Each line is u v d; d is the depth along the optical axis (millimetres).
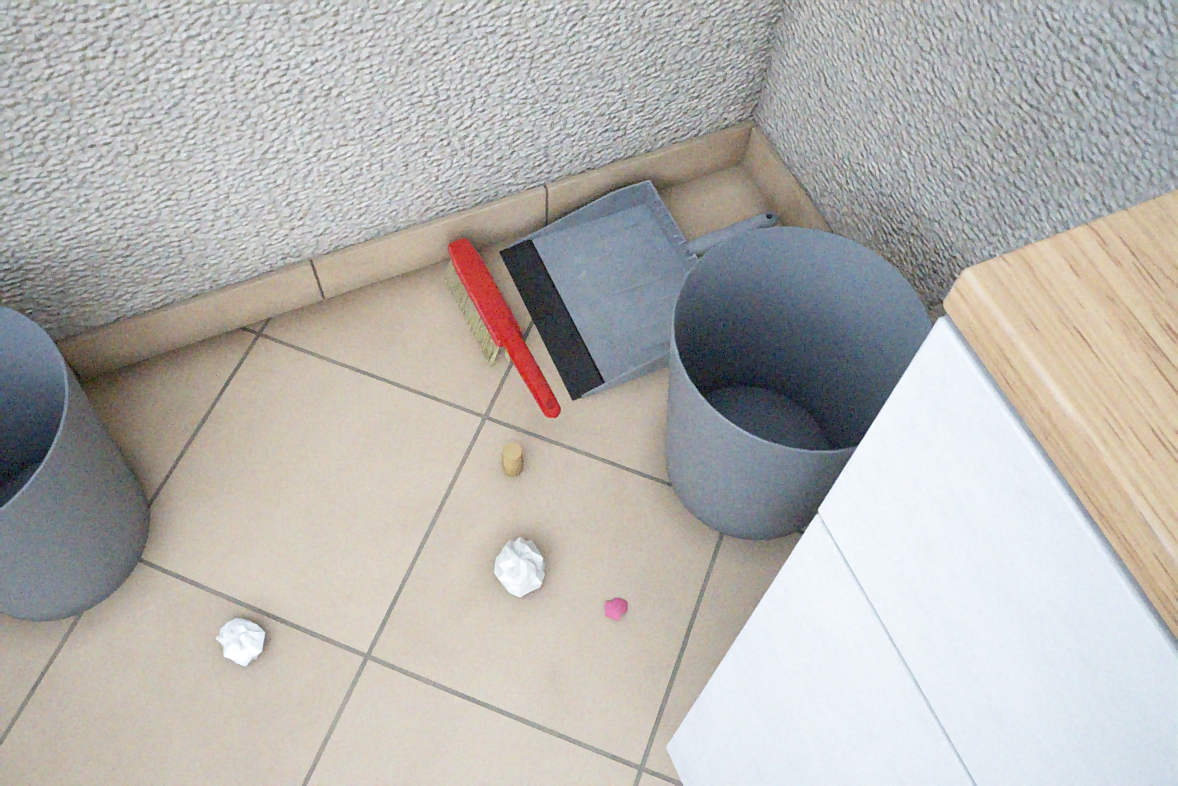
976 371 270
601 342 1229
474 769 985
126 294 1106
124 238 1036
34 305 1059
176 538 1090
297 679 1021
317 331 1226
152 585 1063
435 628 1053
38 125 879
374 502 1120
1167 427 238
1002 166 909
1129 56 734
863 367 1061
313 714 1004
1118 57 744
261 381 1189
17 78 832
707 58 1186
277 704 1008
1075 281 259
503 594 1074
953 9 895
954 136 958
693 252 1246
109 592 1049
